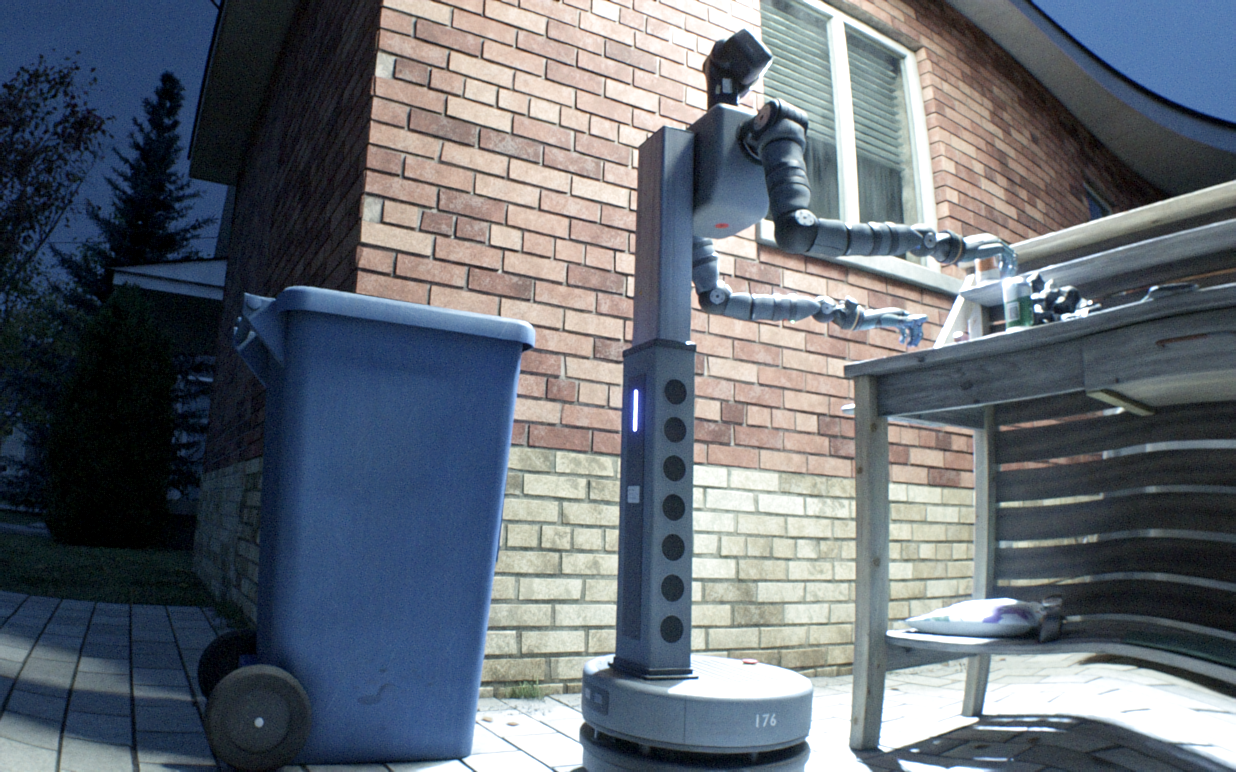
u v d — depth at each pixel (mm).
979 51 3861
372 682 1563
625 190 2648
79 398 7957
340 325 1595
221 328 6293
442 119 2387
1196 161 4854
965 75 3709
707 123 1655
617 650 1560
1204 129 4641
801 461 2829
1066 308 1560
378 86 2310
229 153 6428
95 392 7961
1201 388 1280
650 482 1508
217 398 5838
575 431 2446
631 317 2592
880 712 1771
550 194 2519
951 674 2699
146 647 2584
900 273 3153
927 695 2347
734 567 2639
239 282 5356
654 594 1470
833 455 2909
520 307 2419
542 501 2366
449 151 2384
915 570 3024
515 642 2268
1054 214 3956
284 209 3727
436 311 1651
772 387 2823
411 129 2343
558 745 1769
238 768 1406
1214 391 1302
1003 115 3842
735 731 1324
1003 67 3997
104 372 8114
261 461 3414
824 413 2913
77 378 7864
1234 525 1404
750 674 1529
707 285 1880
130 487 7991
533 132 2521
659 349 1548
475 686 1648
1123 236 1666
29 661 2045
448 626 1630
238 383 4634
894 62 3743
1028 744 1478
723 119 1623
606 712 1426
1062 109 4397
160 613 3414
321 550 1546
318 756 1511
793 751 1413
